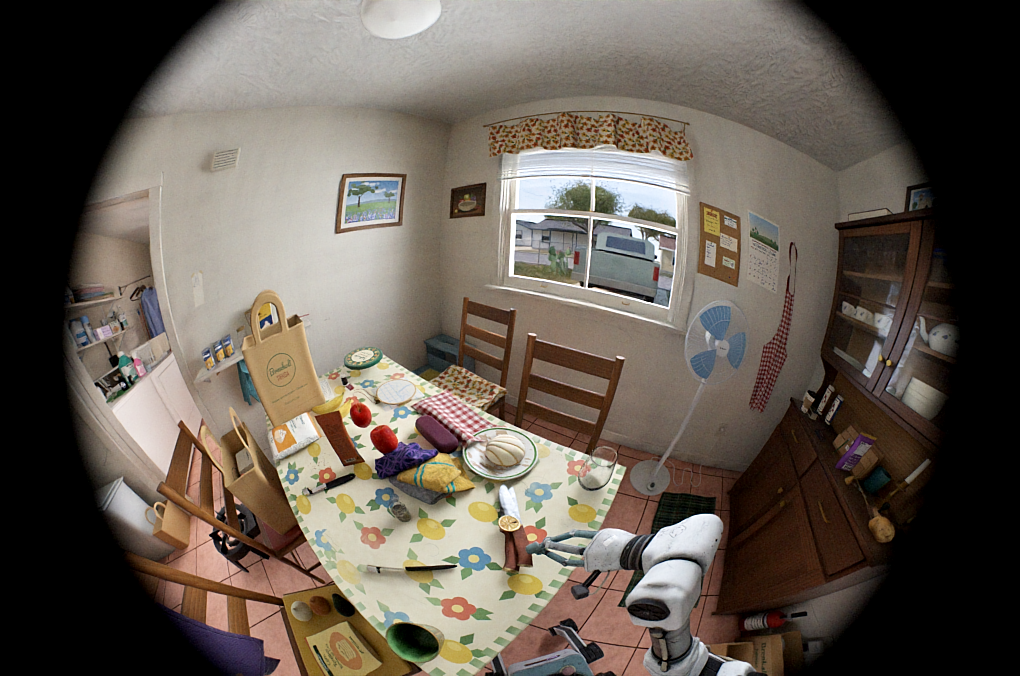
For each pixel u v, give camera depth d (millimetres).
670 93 455
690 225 906
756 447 845
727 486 872
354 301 1402
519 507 464
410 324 1894
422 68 491
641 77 429
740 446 953
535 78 711
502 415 1430
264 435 777
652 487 1097
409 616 129
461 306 1992
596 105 856
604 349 1453
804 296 464
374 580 190
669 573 79
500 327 1839
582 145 979
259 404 772
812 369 456
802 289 467
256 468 264
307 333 1108
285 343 520
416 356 2028
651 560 123
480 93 917
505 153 1291
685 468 1195
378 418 701
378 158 1109
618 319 1334
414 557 290
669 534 146
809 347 476
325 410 642
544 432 1716
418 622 120
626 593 441
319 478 400
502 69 615
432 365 2076
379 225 1366
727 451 1033
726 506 714
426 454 527
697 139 612
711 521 114
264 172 413
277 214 662
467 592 227
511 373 1919
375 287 1524
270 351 461
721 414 1055
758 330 798
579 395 899
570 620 333
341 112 609
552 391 953
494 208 1529
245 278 594
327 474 427
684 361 1170
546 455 629
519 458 580
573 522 415
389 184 1295
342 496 382
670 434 1318
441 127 1377
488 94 940
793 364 603
